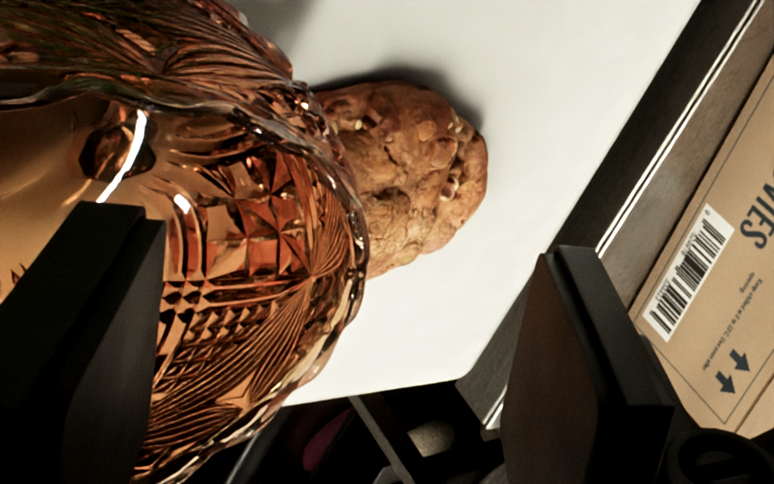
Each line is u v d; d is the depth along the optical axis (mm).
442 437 989
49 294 75
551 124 418
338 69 320
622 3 398
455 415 1039
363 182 326
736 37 481
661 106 507
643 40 424
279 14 293
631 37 417
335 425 1059
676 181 532
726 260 541
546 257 111
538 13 367
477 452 883
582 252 112
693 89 495
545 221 465
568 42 390
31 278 77
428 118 333
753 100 521
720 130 529
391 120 322
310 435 1075
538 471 100
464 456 869
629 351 91
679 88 501
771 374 524
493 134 395
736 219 534
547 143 425
